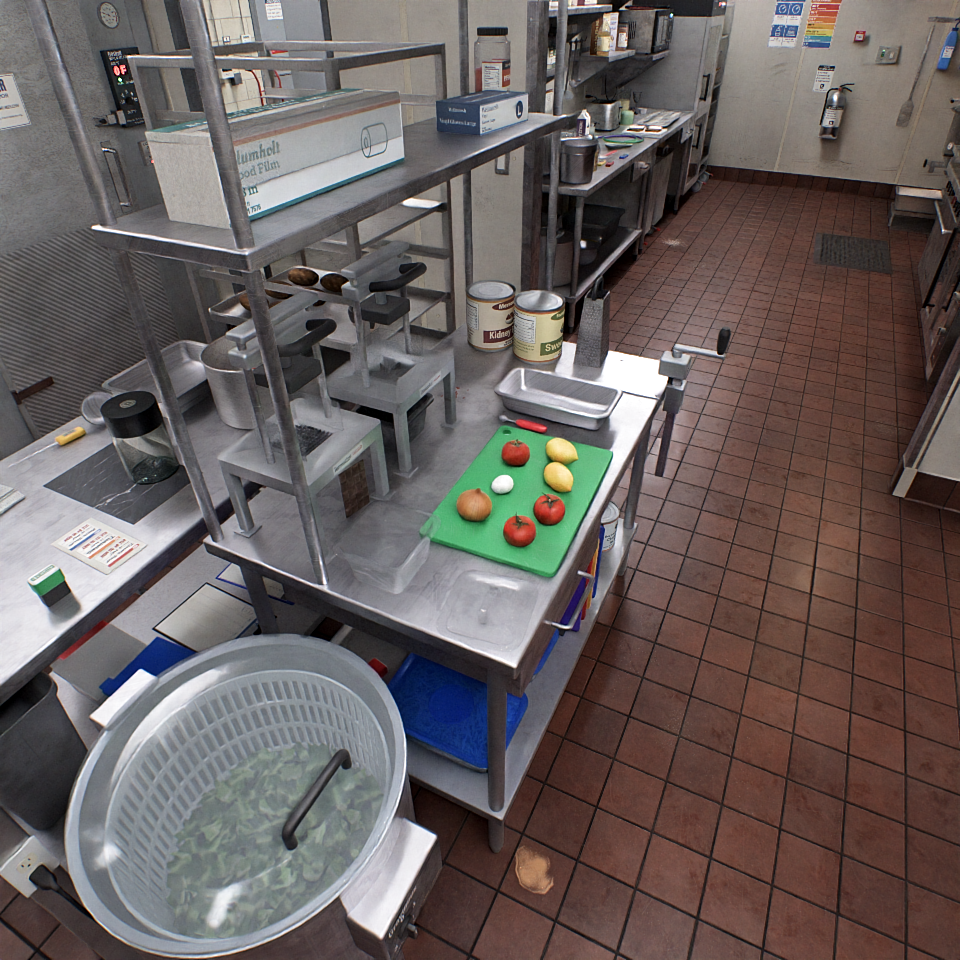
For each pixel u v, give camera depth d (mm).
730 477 2994
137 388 1889
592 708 2055
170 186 947
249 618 2036
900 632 2271
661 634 2283
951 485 2729
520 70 2589
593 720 2021
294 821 928
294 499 1485
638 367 1957
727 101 6980
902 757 1902
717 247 5558
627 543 2293
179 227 956
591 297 1945
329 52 2890
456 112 1492
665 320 4371
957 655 2187
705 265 5208
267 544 1367
